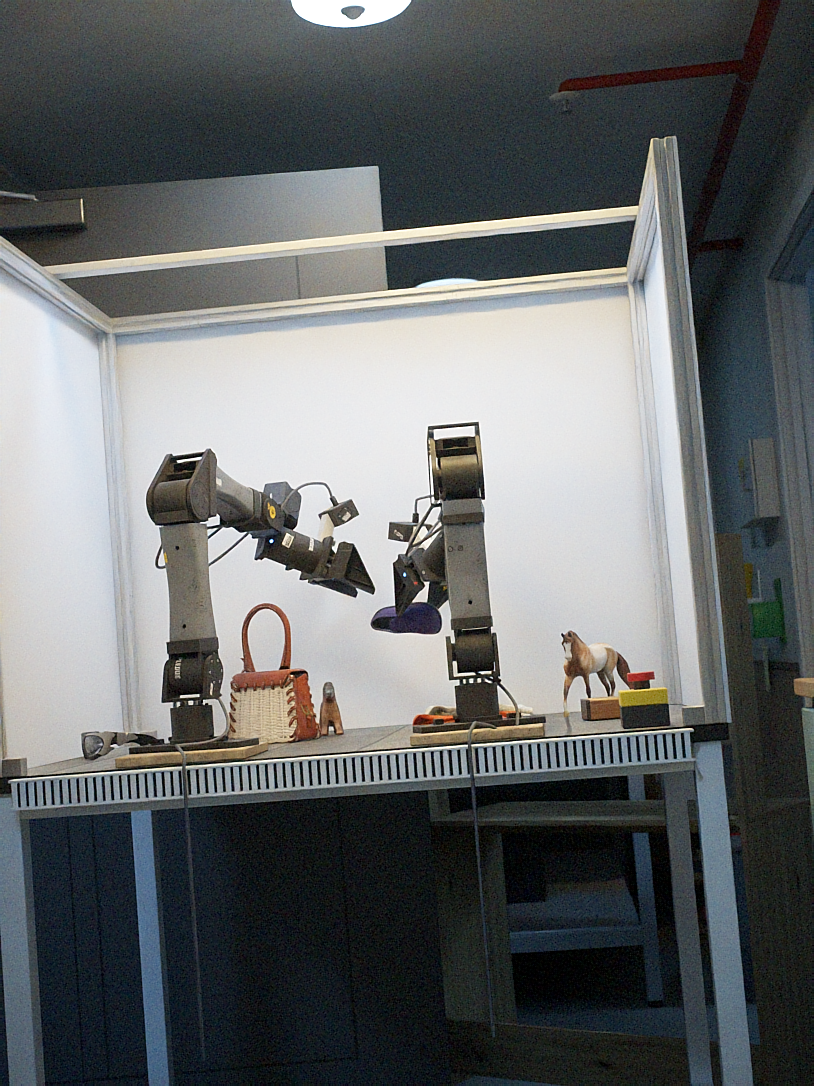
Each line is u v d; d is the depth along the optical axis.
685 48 3.536
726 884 2.216
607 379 3.075
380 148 4.055
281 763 2.243
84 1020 3.173
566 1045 3.611
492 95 3.735
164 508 2.402
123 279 3.290
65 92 3.502
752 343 5.025
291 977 3.183
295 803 3.210
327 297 3.104
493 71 3.582
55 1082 3.163
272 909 3.193
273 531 2.687
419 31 3.320
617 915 4.707
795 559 4.508
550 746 2.211
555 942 4.529
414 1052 3.174
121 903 3.192
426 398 3.103
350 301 3.106
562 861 5.998
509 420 3.086
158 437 3.145
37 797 2.271
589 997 4.696
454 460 2.383
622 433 3.065
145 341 3.161
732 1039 2.201
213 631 2.422
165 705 3.107
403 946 3.190
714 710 2.230
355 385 3.118
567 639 2.768
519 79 3.645
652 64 3.618
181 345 3.154
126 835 3.202
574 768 2.205
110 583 3.080
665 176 2.289
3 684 2.434
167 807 2.293
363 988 3.183
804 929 3.534
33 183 4.113
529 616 3.056
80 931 3.187
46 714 2.626
